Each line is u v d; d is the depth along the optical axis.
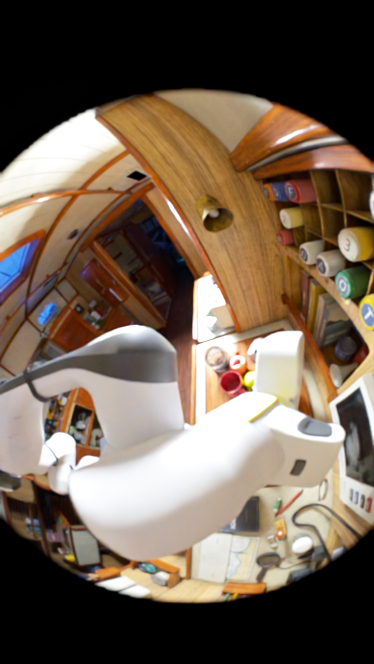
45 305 1.380
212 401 0.579
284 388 0.137
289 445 0.077
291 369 0.129
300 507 0.186
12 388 0.074
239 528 0.215
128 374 0.105
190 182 0.236
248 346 0.640
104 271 1.695
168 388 0.129
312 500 0.181
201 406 0.589
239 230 0.345
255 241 0.366
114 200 0.821
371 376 0.116
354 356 0.314
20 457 0.059
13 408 0.070
